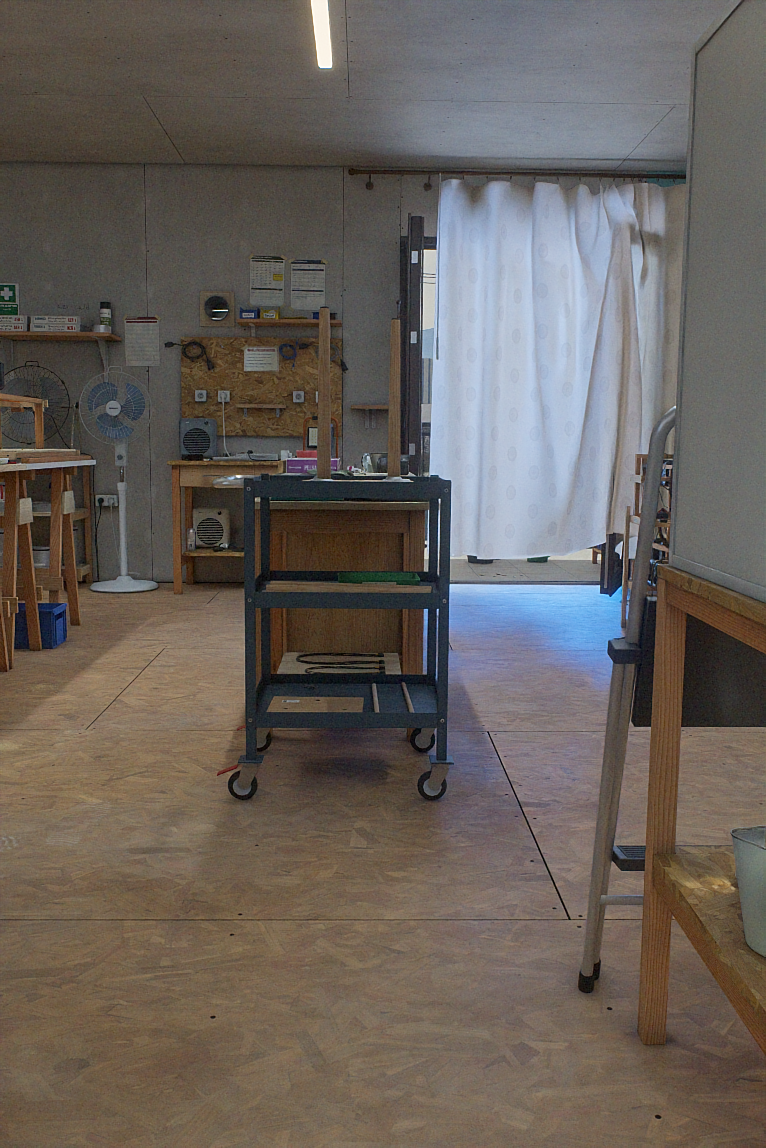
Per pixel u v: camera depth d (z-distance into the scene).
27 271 6.108
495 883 2.046
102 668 3.949
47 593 5.874
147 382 6.206
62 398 5.999
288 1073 1.422
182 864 2.124
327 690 2.813
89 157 5.915
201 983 1.657
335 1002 1.605
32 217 6.068
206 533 6.118
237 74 4.559
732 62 1.200
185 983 1.657
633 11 3.858
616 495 5.619
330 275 6.145
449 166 6.041
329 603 2.445
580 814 2.433
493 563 7.559
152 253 6.108
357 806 2.473
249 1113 1.337
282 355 6.151
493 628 4.885
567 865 2.136
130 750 2.904
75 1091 1.378
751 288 1.138
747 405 1.148
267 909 1.923
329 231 6.112
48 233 6.081
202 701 3.461
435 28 4.034
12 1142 1.277
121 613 5.215
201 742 2.988
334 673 3.068
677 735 1.437
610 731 1.517
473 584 6.412
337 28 4.043
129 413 5.859
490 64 4.412
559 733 3.115
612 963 1.733
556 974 1.696
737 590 1.167
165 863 2.128
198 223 6.091
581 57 4.322
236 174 6.059
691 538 1.340
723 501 1.222
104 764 2.776
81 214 6.071
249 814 2.413
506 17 3.924
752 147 1.137
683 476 1.375
